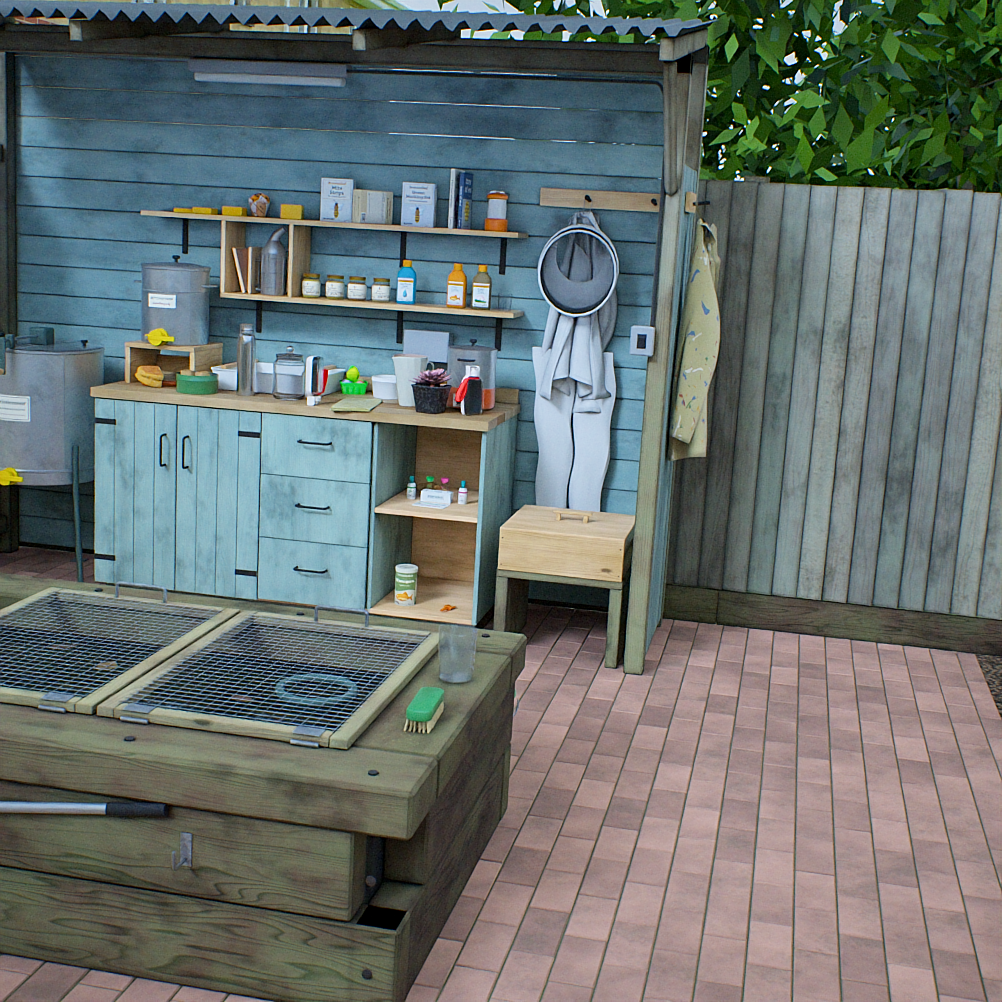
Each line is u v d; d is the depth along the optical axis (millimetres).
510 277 5654
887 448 5526
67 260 6049
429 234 5693
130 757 2781
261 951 2816
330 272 5810
